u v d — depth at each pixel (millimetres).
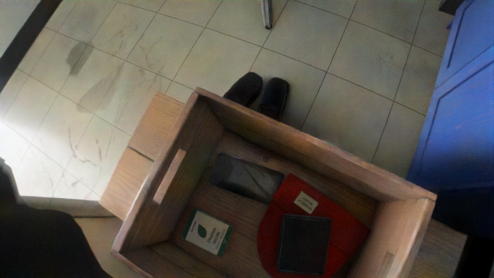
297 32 1143
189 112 406
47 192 1132
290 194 508
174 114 630
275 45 1142
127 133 1140
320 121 1035
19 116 1268
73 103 1227
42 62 1335
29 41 1363
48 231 246
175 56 1200
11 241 202
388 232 400
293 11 1174
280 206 510
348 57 1083
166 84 1170
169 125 625
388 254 372
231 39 1180
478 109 576
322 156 409
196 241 523
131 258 377
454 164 576
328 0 1165
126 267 429
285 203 505
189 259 506
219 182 555
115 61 1248
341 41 1105
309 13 1160
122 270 412
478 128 547
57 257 235
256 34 1168
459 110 666
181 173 473
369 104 1023
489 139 495
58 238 252
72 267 244
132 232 386
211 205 555
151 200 405
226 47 1173
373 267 390
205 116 467
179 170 459
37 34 1387
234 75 1133
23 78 1330
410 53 1049
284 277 481
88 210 561
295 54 1118
